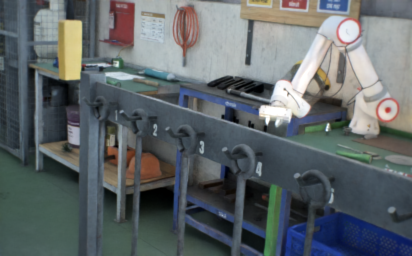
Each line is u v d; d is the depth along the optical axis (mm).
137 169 1344
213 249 3495
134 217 1372
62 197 4171
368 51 2977
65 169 4783
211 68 3913
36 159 4681
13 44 4956
